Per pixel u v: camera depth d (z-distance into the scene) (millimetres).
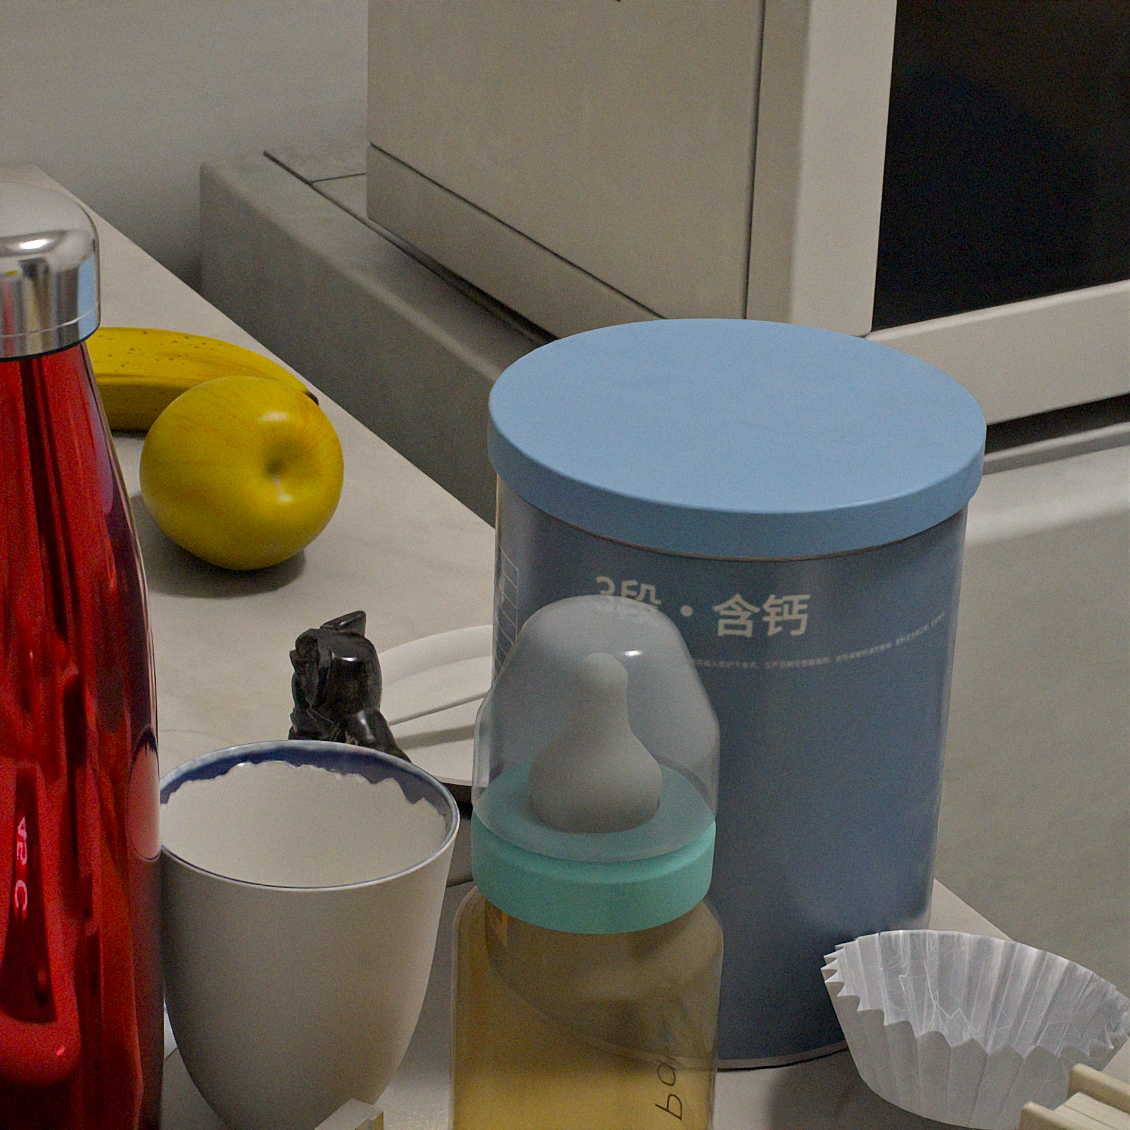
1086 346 1314
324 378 1519
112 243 1494
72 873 788
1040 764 1320
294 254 1523
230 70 1627
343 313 1489
